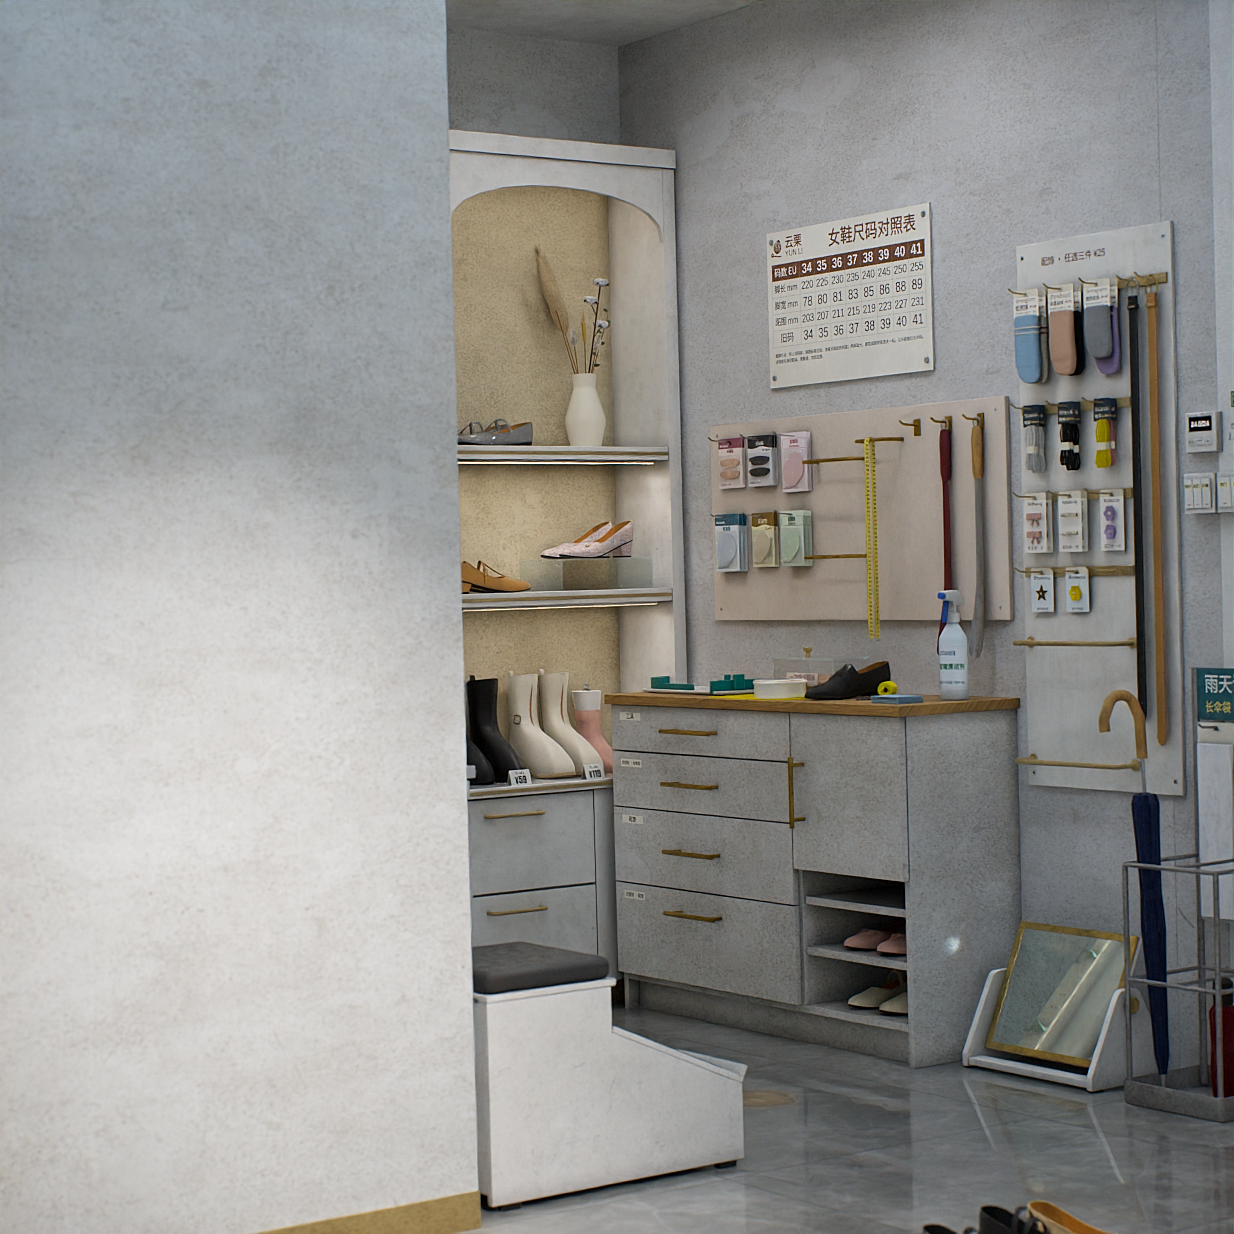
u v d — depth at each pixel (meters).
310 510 4.303
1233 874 5.408
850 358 6.426
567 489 7.082
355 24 4.354
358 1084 4.355
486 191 6.930
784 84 6.615
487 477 6.931
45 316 4.031
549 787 6.613
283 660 4.273
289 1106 4.279
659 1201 4.653
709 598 6.941
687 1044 6.186
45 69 4.032
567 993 4.688
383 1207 4.383
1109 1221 4.428
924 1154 4.968
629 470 7.118
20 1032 4.006
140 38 4.125
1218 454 5.481
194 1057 4.179
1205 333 5.499
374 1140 4.373
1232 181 5.426
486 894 6.541
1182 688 5.574
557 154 6.743
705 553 6.949
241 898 4.228
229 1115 4.215
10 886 3.997
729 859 6.310
